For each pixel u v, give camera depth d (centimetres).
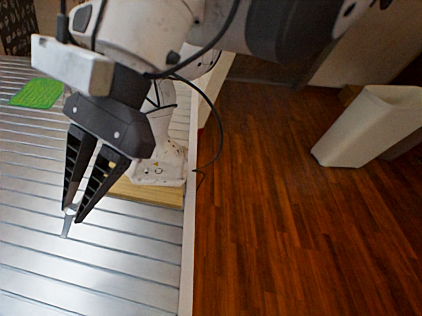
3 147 80.1
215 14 20.9
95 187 29.2
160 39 18.7
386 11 185.4
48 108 95.6
